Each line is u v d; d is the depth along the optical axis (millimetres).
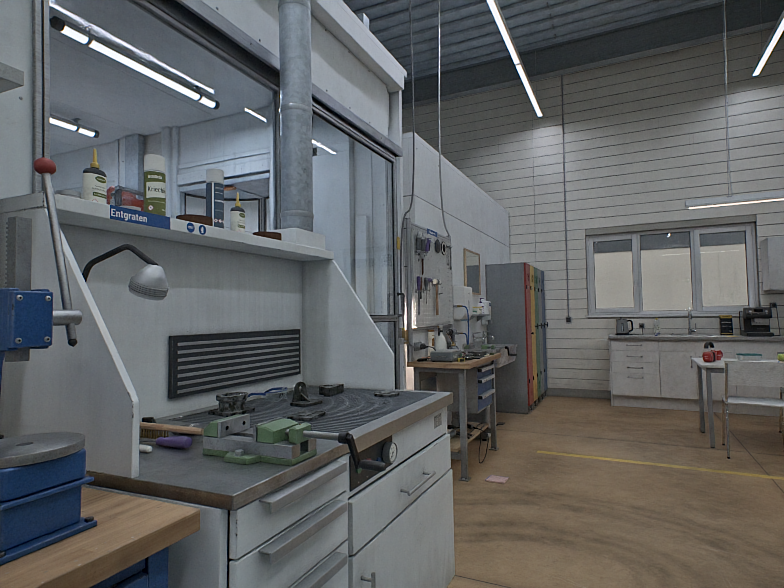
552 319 7409
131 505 976
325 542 1255
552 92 7532
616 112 7146
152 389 1708
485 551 2581
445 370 3771
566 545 2641
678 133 6810
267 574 1056
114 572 794
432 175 4679
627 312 7065
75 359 1170
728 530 2823
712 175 6627
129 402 1089
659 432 5081
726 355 6001
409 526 1723
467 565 2441
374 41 3455
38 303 869
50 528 835
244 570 995
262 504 1047
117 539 828
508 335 6177
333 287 2428
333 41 3128
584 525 2885
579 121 7353
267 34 2542
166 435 1463
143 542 840
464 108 8114
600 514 3039
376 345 2316
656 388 6295
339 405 1906
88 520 876
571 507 3149
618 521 2938
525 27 6567
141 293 1208
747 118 6494
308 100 2364
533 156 7615
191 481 1046
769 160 6380
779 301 6282
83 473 875
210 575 973
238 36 2237
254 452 1178
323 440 1364
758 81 6463
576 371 7243
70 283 1188
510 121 7785
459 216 5411
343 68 3229
